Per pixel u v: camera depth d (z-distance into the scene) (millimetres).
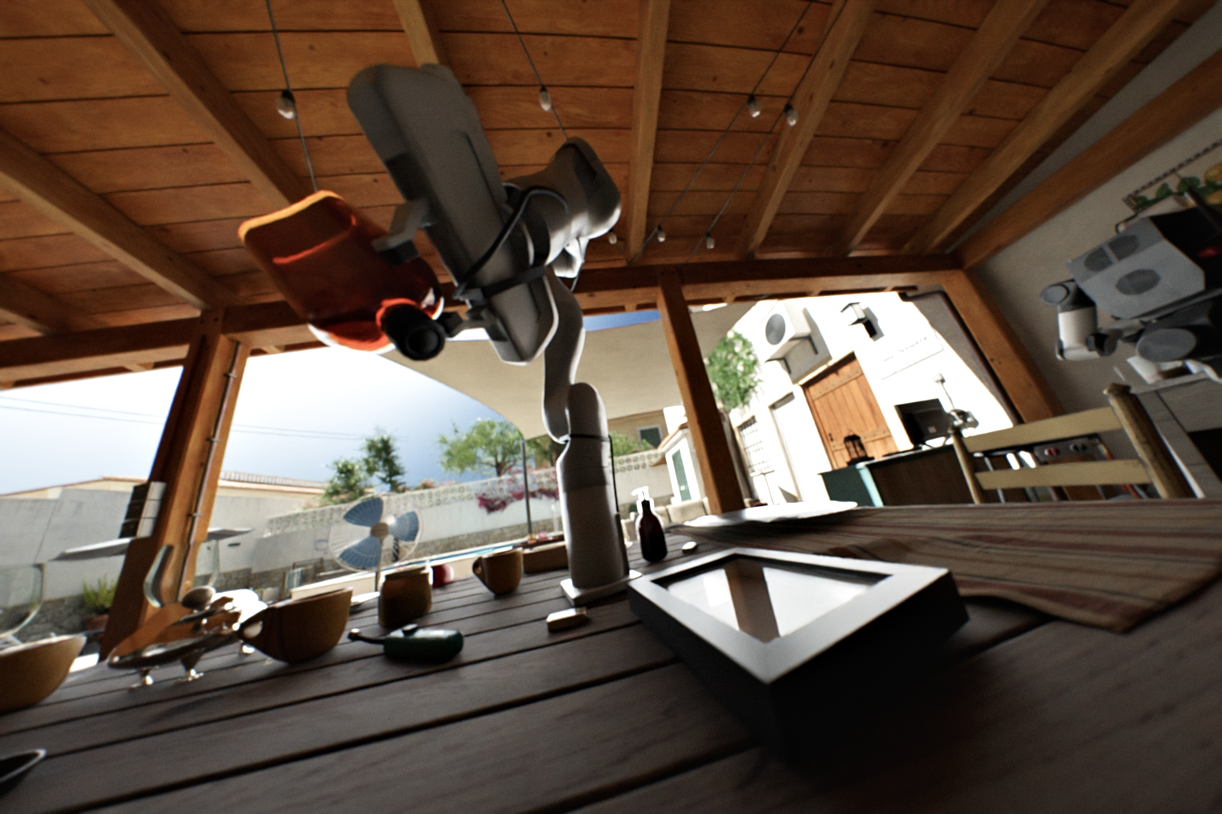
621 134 1165
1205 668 96
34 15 641
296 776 140
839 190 1559
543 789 113
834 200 1609
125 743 196
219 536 7346
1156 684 95
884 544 296
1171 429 1065
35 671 314
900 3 953
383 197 1178
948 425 1970
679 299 1560
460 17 818
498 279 223
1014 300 1819
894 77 1142
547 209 239
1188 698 88
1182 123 1113
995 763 85
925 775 87
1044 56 1148
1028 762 83
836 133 1300
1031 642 130
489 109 1015
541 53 920
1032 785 77
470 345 1991
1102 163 1312
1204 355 728
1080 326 1039
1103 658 111
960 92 1124
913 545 288
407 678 237
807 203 1598
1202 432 1047
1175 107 1111
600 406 481
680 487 6759
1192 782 68
